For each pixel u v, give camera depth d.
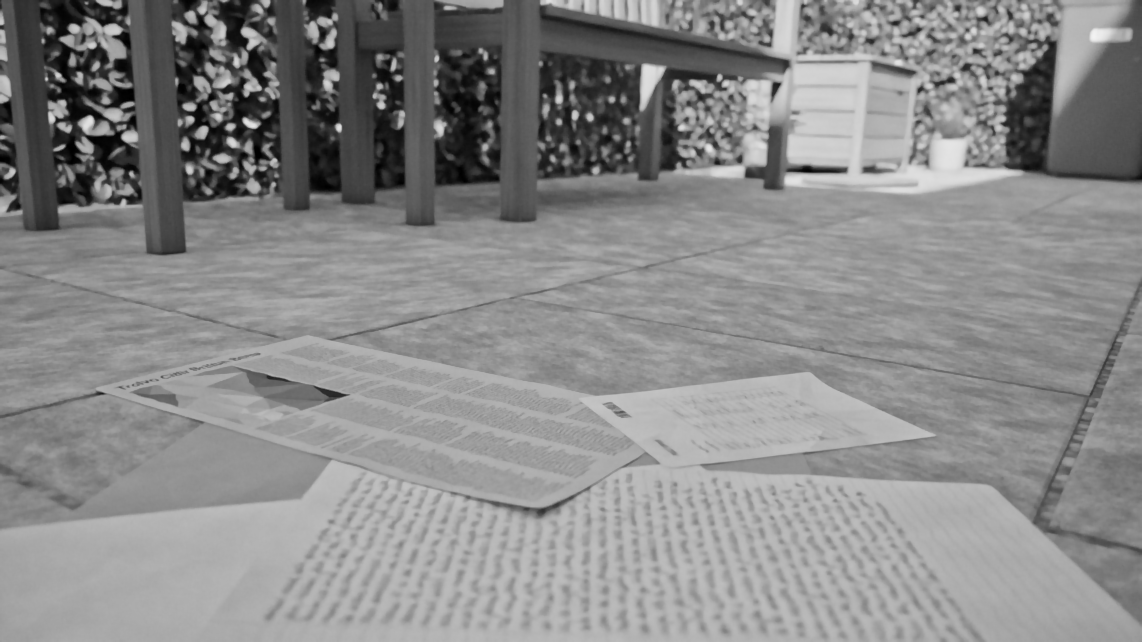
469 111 2.895
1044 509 0.515
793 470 0.554
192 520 0.460
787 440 0.605
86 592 0.391
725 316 0.990
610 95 3.429
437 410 0.645
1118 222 2.178
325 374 0.725
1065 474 0.569
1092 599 0.412
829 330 0.937
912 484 0.538
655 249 1.485
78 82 1.824
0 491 0.492
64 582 0.399
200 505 0.479
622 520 0.475
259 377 0.711
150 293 1.015
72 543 0.432
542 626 0.375
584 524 0.468
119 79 1.885
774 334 0.912
